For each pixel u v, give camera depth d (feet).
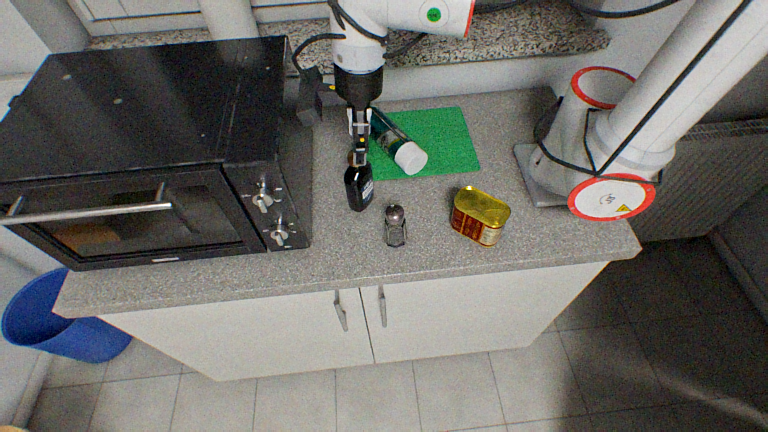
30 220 1.655
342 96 1.892
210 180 1.772
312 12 3.067
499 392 4.616
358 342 3.659
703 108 1.492
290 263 2.383
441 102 3.227
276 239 2.101
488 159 2.838
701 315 5.083
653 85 1.526
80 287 2.330
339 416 4.517
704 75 1.383
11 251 4.498
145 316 2.675
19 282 4.677
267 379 4.779
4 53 2.617
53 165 1.749
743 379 4.619
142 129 1.873
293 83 2.353
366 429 4.431
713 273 5.423
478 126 3.045
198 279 2.338
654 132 1.613
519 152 2.802
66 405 4.673
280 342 3.426
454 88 3.236
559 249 2.385
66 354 4.464
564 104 2.239
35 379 4.732
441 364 4.821
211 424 4.508
